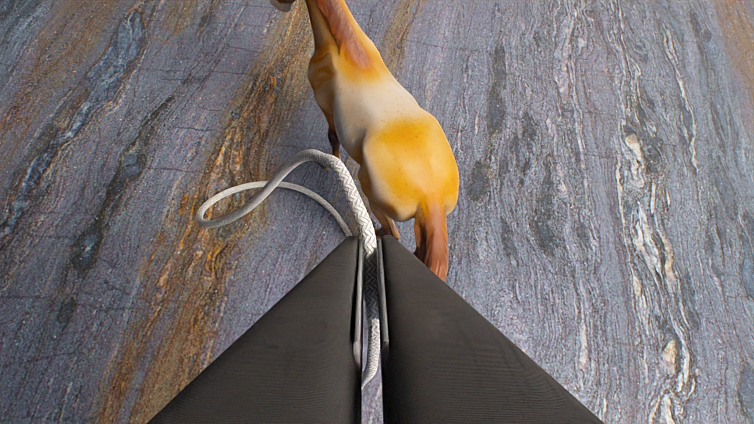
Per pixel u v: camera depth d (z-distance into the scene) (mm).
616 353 351
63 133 368
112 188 354
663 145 444
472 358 91
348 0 470
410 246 366
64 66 394
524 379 85
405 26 465
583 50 483
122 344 310
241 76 413
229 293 333
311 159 178
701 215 415
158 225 347
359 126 266
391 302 115
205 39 425
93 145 367
